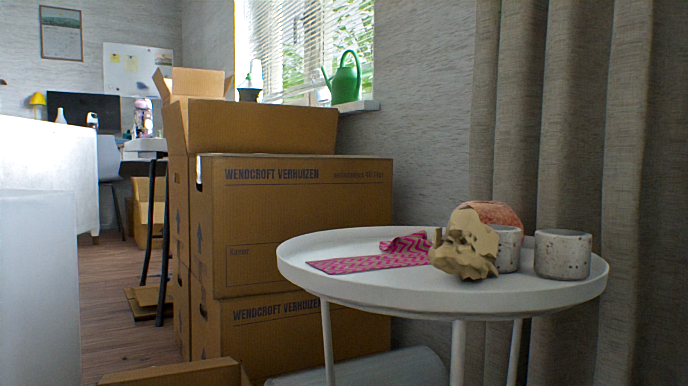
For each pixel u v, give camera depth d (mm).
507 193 898
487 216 743
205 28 3586
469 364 1084
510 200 895
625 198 687
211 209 1088
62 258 1070
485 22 980
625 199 687
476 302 476
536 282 613
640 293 753
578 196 805
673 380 736
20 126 2437
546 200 803
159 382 918
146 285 2307
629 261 688
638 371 769
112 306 2096
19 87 3862
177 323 1641
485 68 989
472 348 1075
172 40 4375
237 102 1410
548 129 799
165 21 4334
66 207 1076
